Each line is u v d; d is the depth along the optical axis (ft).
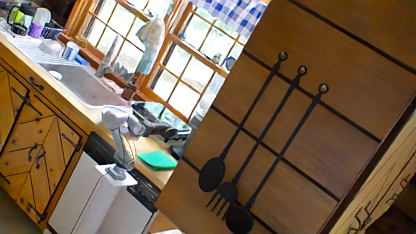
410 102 3.436
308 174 3.724
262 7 9.984
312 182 3.714
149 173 9.066
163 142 10.228
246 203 3.860
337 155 3.619
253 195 3.834
